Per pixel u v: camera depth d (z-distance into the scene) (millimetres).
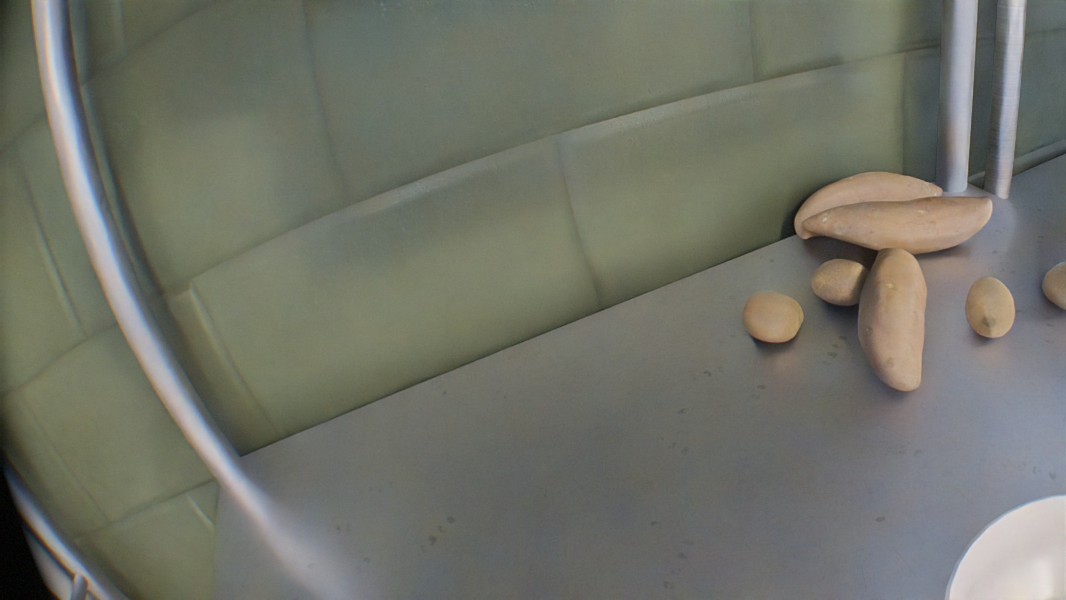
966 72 657
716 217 588
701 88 524
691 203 561
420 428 340
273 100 247
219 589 122
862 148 690
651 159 514
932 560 301
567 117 444
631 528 305
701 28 500
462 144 384
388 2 299
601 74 452
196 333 211
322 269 314
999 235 636
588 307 519
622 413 392
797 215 609
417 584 224
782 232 655
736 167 583
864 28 625
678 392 417
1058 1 845
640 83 480
